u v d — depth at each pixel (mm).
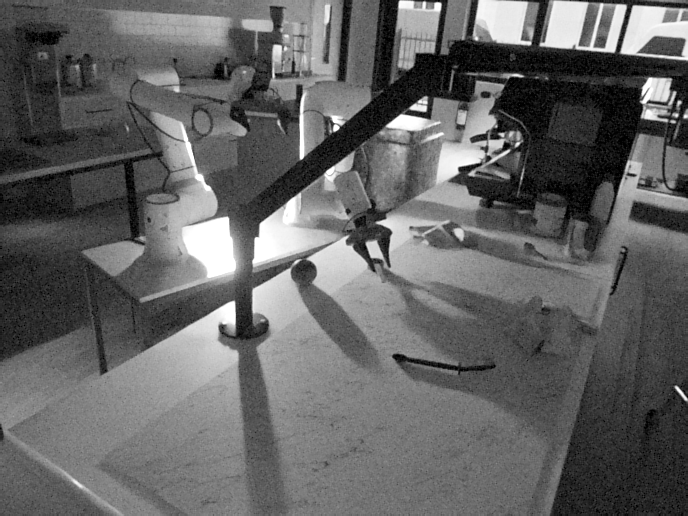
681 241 4752
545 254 1786
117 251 1789
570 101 1882
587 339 1294
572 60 887
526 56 815
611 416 2425
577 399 1073
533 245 1786
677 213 5570
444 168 6555
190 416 938
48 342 2607
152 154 2767
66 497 364
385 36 8504
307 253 1975
